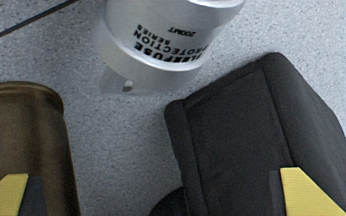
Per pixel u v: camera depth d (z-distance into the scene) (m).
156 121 0.233
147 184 0.263
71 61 0.197
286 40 0.221
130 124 0.230
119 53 0.164
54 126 0.195
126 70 0.166
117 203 0.267
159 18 0.157
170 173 0.262
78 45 0.193
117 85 0.185
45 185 0.180
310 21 0.218
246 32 0.212
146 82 0.168
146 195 0.269
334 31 0.226
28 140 0.185
